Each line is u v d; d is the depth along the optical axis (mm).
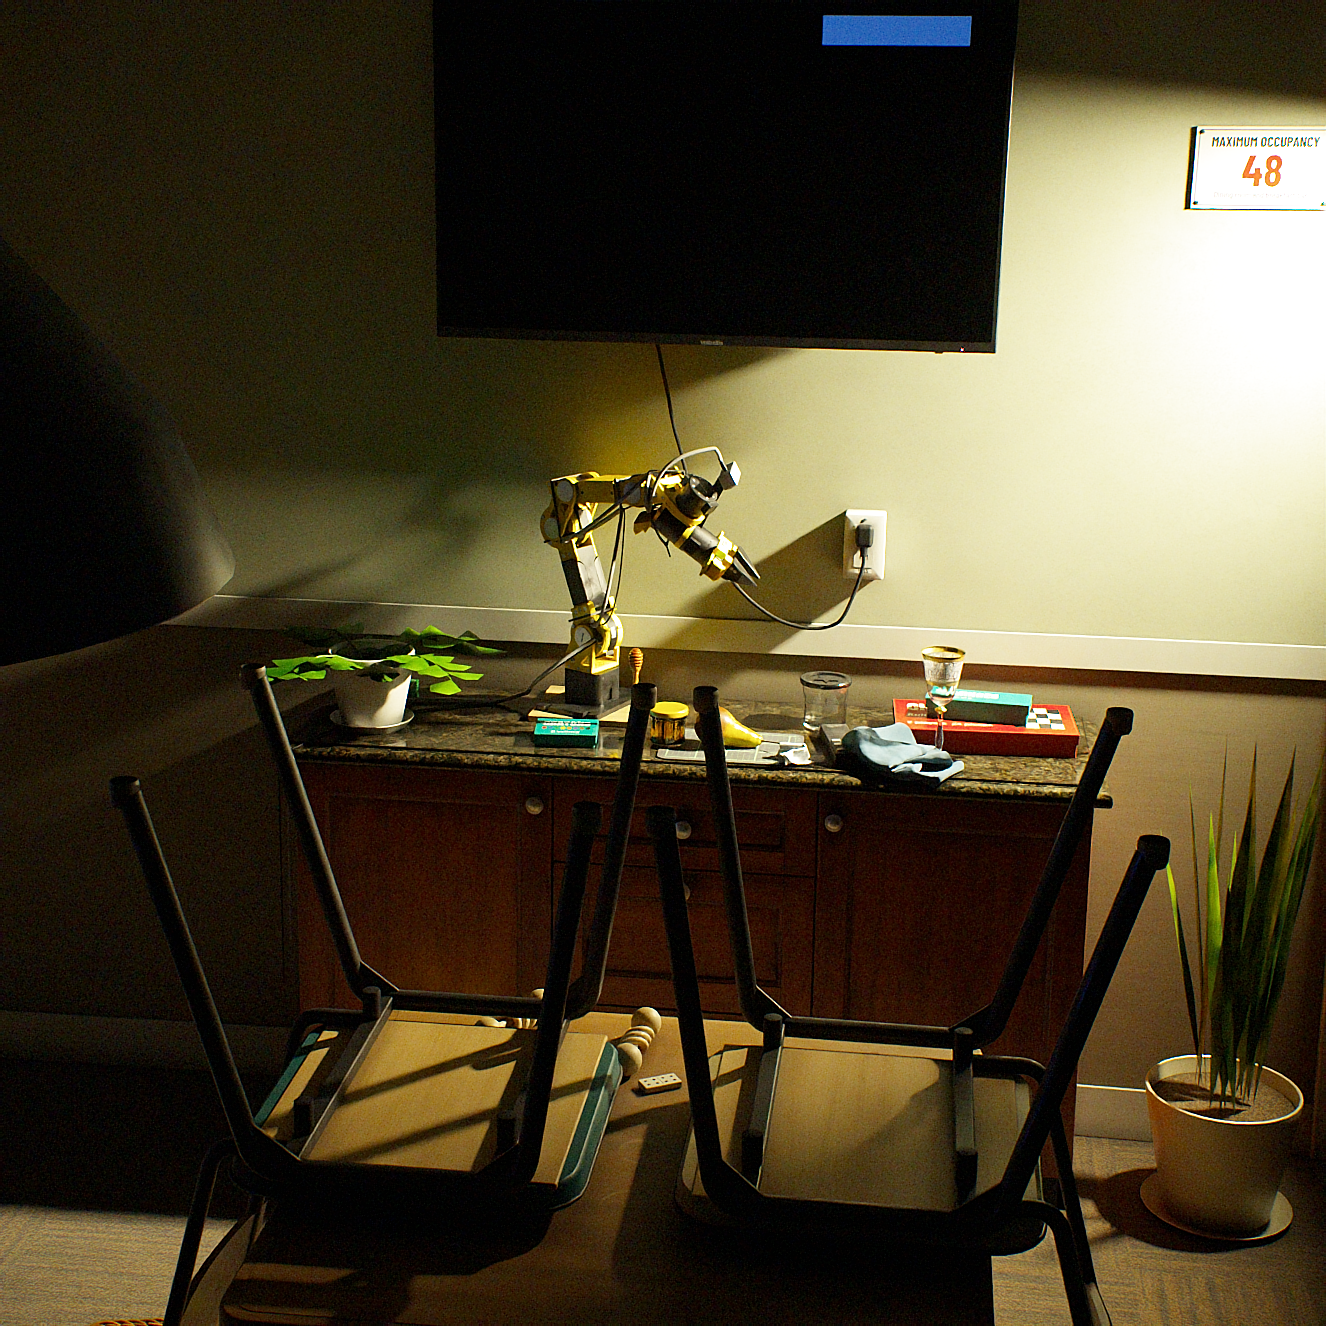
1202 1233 3892
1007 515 3967
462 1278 2280
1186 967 3939
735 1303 2243
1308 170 3761
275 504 4135
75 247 4064
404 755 3792
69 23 3967
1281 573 3932
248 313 4053
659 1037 2830
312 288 4026
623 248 3852
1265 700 3990
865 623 4048
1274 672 3969
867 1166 2394
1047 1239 3867
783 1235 2308
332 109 3944
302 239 4007
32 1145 4138
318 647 4193
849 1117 2501
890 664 4061
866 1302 2250
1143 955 4135
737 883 2653
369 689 3843
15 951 4429
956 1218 2252
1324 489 3888
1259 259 3808
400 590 4145
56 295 753
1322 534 3907
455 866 3864
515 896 3864
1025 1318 3630
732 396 3977
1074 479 3937
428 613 4142
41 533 669
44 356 705
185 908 4360
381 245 3991
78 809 4337
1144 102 3770
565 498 3926
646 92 3784
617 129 3805
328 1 3899
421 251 3985
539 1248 2337
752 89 3761
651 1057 2774
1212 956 3827
